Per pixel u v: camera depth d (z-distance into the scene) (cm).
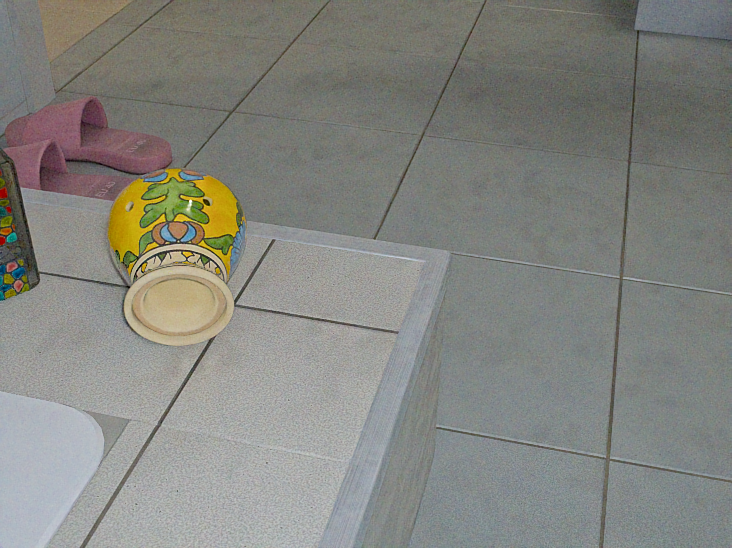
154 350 66.1
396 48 171.0
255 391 62.7
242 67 163.5
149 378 63.7
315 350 66.2
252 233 78.2
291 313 69.6
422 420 76.3
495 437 91.4
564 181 131.8
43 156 127.7
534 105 151.9
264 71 162.1
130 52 168.7
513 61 166.6
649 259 116.2
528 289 110.9
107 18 182.6
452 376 98.3
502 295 109.9
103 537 52.7
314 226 121.8
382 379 63.7
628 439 91.0
